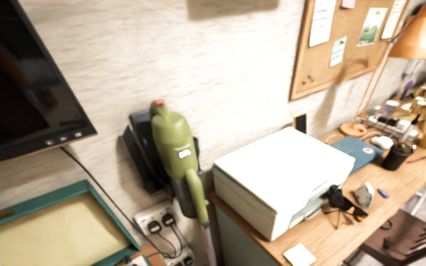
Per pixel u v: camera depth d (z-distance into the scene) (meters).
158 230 0.749
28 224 0.483
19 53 0.287
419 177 0.889
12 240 0.483
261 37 0.581
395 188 0.846
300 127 0.867
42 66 0.307
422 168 0.928
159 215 0.731
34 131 0.347
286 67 0.702
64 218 0.523
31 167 0.449
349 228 0.719
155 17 0.418
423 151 1.012
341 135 1.106
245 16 0.520
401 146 0.852
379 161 0.962
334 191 0.690
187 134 0.449
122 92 0.464
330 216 0.754
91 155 0.507
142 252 0.780
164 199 0.743
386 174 0.903
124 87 0.460
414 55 0.644
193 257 1.075
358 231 0.711
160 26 0.432
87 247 0.609
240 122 0.732
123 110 0.487
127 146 0.506
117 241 0.659
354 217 0.730
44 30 0.344
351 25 0.747
